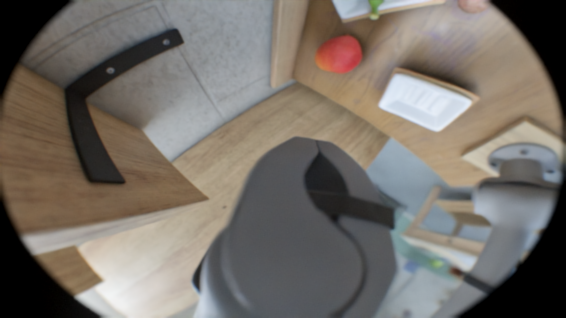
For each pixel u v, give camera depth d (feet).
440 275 4.842
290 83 1.423
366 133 1.274
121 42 0.278
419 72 0.549
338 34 0.635
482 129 0.496
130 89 0.443
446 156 0.806
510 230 0.223
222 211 0.969
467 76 0.393
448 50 0.368
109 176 0.204
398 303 4.751
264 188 0.194
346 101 1.096
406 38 0.446
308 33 0.732
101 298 1.074
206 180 1.045
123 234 0.805
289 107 1.325
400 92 0.668
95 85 0.311
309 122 1.277
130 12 0.215
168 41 0.375
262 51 0.777
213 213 0.958
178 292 0.661
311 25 0.664
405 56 0.528
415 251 6.981
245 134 1.201
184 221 0.915
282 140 1.199
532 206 0.197
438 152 0.839
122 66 0.337
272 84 1.158
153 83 0.503
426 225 7.505
